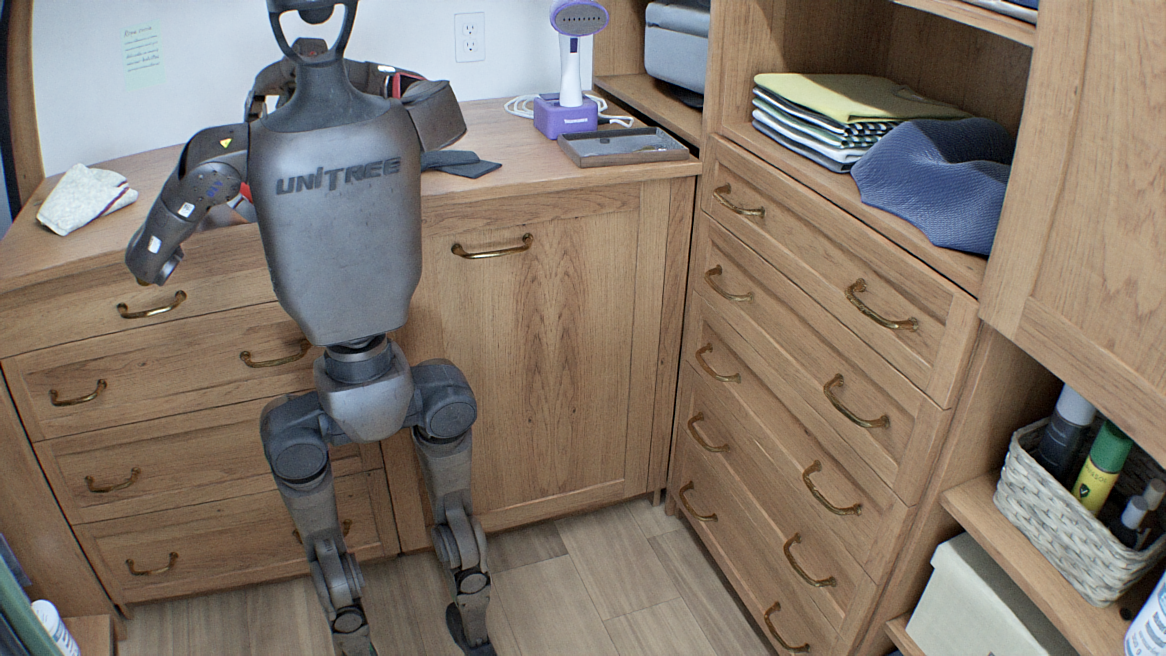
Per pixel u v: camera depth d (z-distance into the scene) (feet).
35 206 4.049
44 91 4.220
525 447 5.267
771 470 4.393
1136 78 1.789
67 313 3.515
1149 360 1.974
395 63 5.285
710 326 4.867
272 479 4.590
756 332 4.292
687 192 4.649
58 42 4.086
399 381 3.357
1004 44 3.576
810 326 3.822
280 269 2.808
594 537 5.876
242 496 4.569
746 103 4.314
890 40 4.435
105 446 3.997
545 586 5.445
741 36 4.072
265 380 4.227
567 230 4.509
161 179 4.289
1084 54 1.959
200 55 4.675
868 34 4.356
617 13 5.631
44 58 4.085
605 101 5.647
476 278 4.449
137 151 4.818
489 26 5.398
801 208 3.661
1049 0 2.011
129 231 3.619
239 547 4.792
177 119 4.838
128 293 3.628
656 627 5.148
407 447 4.859
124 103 4.594
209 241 3.631
